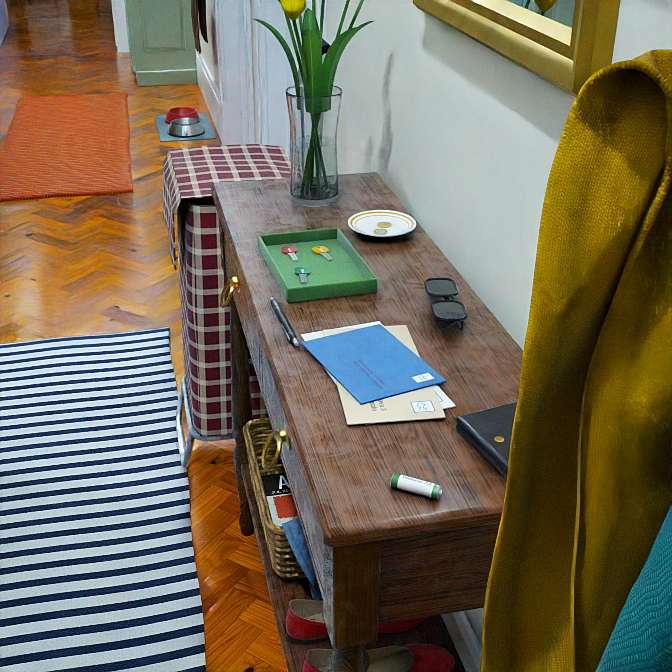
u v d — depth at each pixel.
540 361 0.506
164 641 1.789
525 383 0.509
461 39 1.350
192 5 4.603
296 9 1.416
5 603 1.878
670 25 0.840
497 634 0.626
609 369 0.515
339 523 0.885
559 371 0.522
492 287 1.326
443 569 0.963
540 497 0.582
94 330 2.916
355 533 0.882
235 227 1.538
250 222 1.558
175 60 5.645
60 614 1.853
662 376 0.506
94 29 7.233
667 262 0.495
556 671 0.610
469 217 1.389
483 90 1.287
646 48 0.882
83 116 5.030
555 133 1.085
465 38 1.334
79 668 1.733
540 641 0.623
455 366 1.145
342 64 2.079
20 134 4.721
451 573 0.968
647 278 0.500
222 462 2.315
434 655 1.484
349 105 2.052
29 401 2.536
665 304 0.499
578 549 0.557
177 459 2.305
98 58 6.331
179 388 2.618
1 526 2.082
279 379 1.116
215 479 2.254
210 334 2.037
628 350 0.510
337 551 0.902
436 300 1.305
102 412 2.489
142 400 2.540
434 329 1.229
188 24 5.566
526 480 0.566
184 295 2.118
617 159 0.469
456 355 1.169
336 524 0.884
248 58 3.440
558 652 0.605
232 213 1.594
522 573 0.608
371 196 1.671
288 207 1.620
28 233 3.607
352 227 1.495
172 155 2.142
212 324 2.026
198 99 5.395
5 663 1.744
